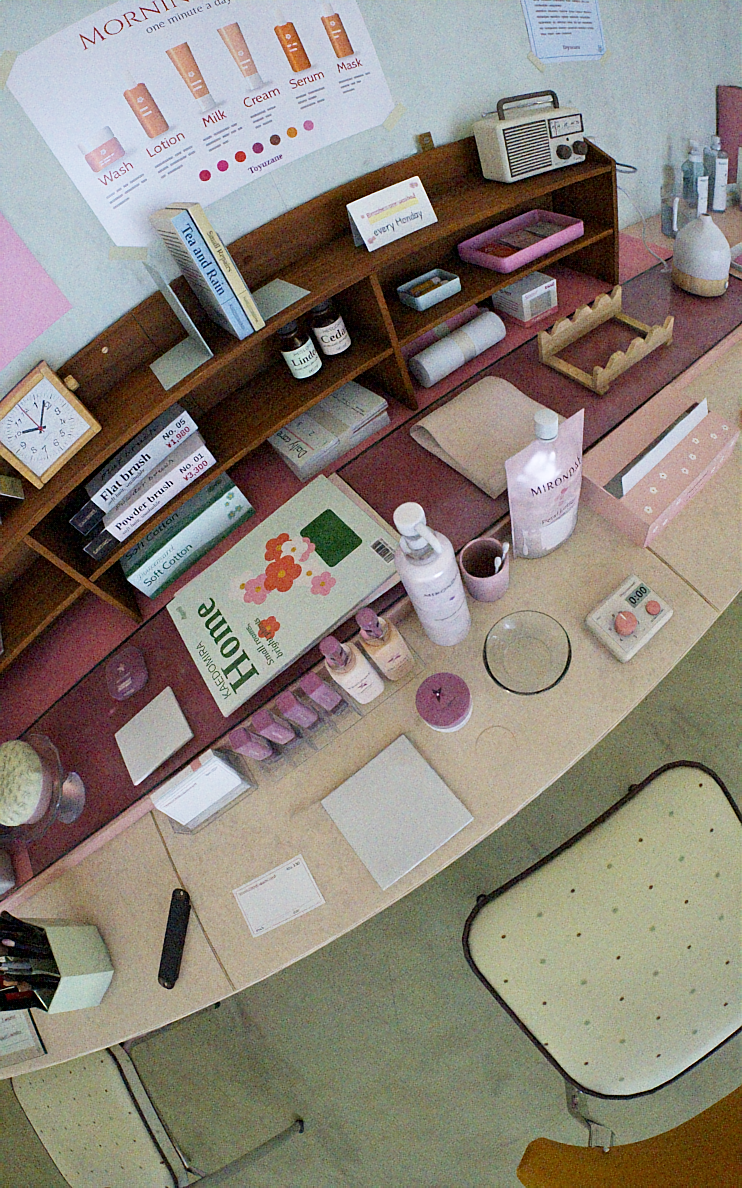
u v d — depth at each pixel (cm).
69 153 30.7
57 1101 55.3
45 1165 73.5
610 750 102.6
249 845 46.4
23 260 36.1
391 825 42.7
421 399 64.6
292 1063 87.2
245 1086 85.7
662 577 45.4
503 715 44.9
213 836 47.9
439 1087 76.2
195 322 51.4
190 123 34.7
